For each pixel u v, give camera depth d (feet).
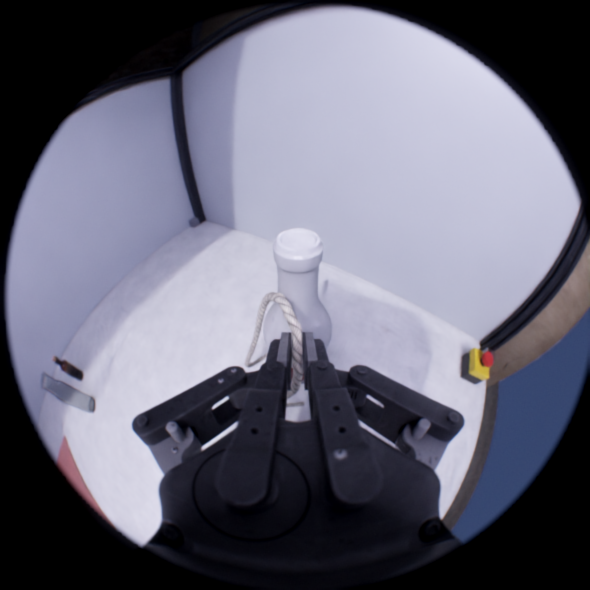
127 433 0.590
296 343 0.372
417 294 1.346
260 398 0.178
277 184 1.386
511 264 0.611
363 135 0.760
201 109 0.969
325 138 0.894
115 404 0.700
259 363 1.100
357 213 1.207
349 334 1.249
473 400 0.802
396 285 1.429
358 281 1.594
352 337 1.234
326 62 0.392
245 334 1.233
